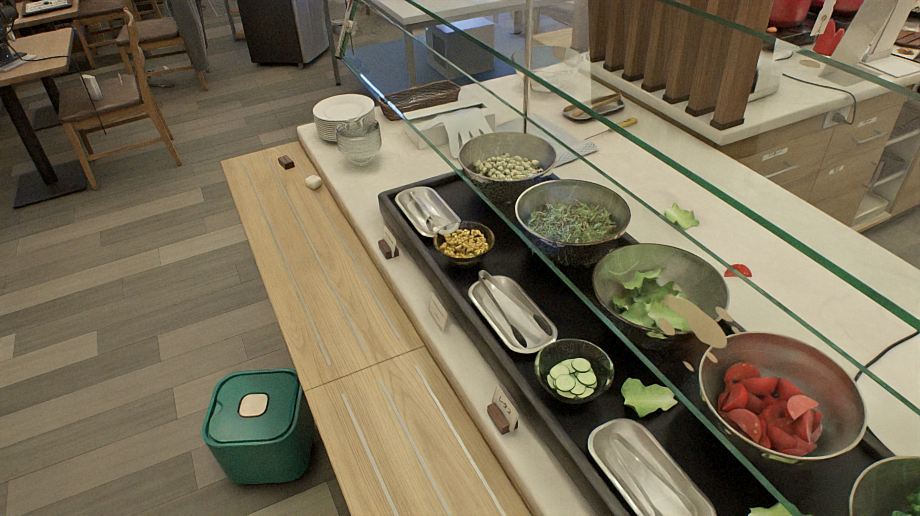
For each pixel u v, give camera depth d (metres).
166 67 4.574
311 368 1.149
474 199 1.413
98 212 2.999
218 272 2.578
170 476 1.807
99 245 2.773
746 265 1.257
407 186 1.442
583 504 0.859
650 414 0.923
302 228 1.512
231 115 3.830
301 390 1.736
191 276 2.564
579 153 1.626
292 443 1.647
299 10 4.139
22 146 3.650
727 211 1.412
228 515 1.703
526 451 0.933
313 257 1.419
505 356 1.009
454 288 1.148
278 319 1.259
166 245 2.750
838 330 1.099
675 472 0.827
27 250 2.768
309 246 1.453
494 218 1.349
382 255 1.334
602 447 0.876
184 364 2.168
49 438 1.926
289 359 2.170
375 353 1.174
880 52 1.970
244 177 1.726
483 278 1.191
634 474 0.822
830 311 1.139
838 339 1.082
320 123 1.715
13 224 2.951
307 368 1.150
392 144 1.737
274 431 1.629
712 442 0.878
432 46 3.611
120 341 2.271
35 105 4.162
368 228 1.416
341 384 1.116
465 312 1.096
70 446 1.900
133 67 4.645
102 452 1.880
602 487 0.815
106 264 2.656
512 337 1.061
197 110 3.920
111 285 2.538
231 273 2.569
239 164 1.788
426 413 1.058
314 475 1.798
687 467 0.848
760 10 1.435
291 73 4.349
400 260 1.317
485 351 1.053
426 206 1.360
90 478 1.806
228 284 2.513
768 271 1.239
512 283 1.148
